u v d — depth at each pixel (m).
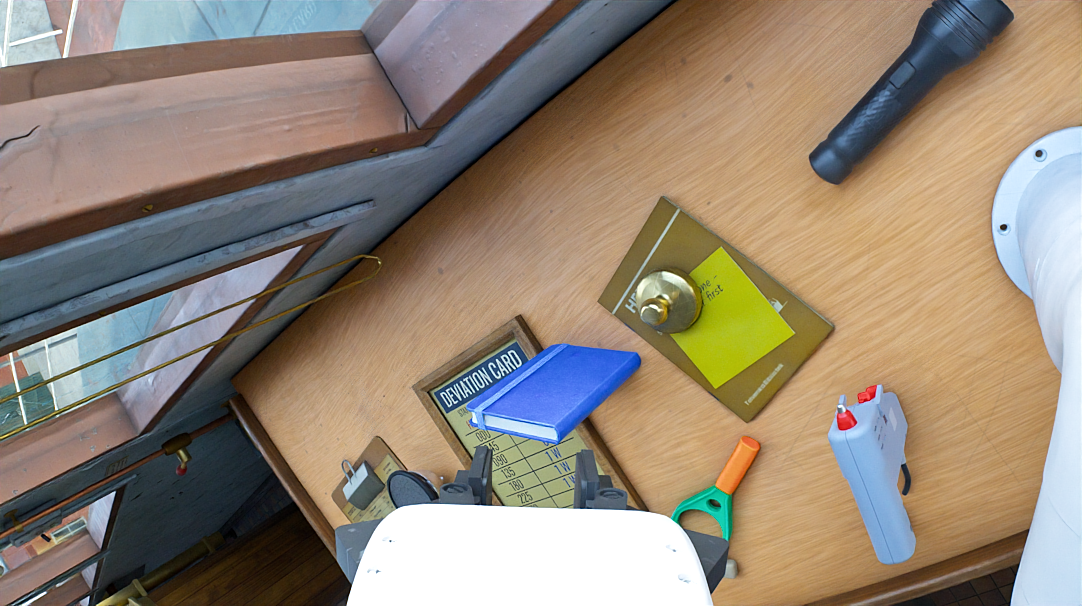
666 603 0.152
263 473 2.760
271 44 0.383
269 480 2.972
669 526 0.200
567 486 0.695
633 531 0.193
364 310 0.797
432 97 0.425
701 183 0.507
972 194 0.395
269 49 0.380
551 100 0.558
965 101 0.378
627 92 0.516
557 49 0.452
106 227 0.295
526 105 0.548
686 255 0.529
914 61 0.362
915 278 0.435
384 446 0.867
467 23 0.391
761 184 0.480
